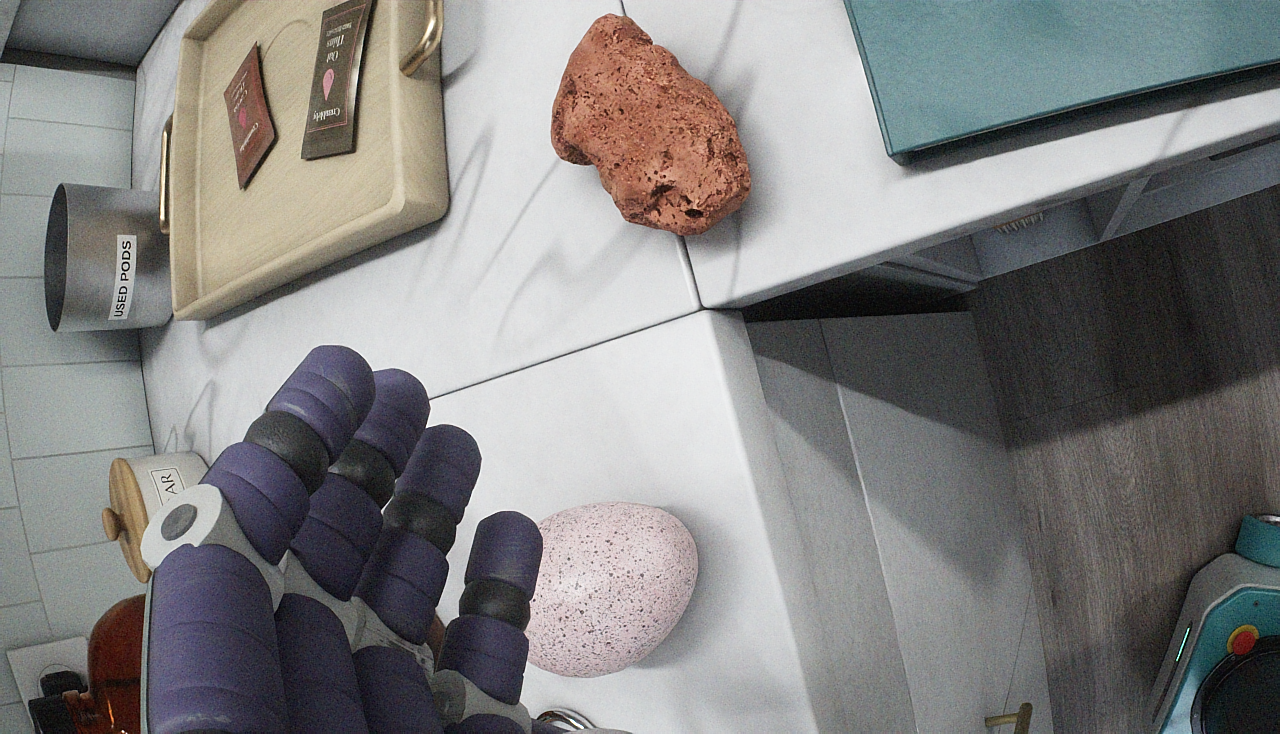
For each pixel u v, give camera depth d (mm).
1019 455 1028
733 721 250
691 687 258
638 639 218
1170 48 165
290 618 79
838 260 232
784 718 240
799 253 238
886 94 205
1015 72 187
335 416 89
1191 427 903
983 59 192
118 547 437
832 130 232
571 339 280
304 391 87
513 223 293
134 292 418
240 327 405
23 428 384
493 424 299
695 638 257
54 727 141
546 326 285
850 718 297
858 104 228
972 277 883
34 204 427
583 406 277
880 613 364
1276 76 164
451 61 311
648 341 264
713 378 252
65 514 400
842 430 384
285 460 80
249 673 52
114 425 468
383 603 106
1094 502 972
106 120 506
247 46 400
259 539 71
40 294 423
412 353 322
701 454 255
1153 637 912
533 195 288
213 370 428
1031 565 1014
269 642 59
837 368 404
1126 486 949
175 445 472
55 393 421
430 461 128
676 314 259
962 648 500
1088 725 950
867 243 228
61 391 426
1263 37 151
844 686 301
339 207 339
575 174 278
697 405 255
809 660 246
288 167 365
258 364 394
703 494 255
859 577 350
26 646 321
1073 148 197
